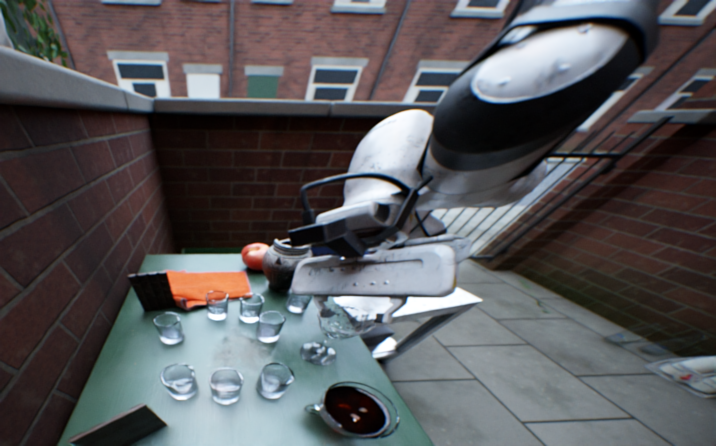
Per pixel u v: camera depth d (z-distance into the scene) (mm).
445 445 793
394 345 957
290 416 328
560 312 1365
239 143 1005
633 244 1227
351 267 321
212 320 482
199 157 1044
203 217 1289
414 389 958
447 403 912
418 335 847
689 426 856
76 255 408
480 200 269
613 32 141
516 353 1116
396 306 285
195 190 1164
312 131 979
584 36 144
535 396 941
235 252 1379
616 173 1185
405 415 332
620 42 141
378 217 252
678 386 987
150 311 502
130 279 415
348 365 398
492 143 182
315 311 510
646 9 138
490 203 474
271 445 299
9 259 274
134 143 739
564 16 146
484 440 808
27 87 279
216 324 473
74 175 410
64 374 365
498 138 178
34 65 291
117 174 597
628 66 146
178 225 1324
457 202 274
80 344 410
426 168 252
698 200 1059
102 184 513
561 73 149
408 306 648
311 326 472
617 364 1073
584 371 1040
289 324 476
